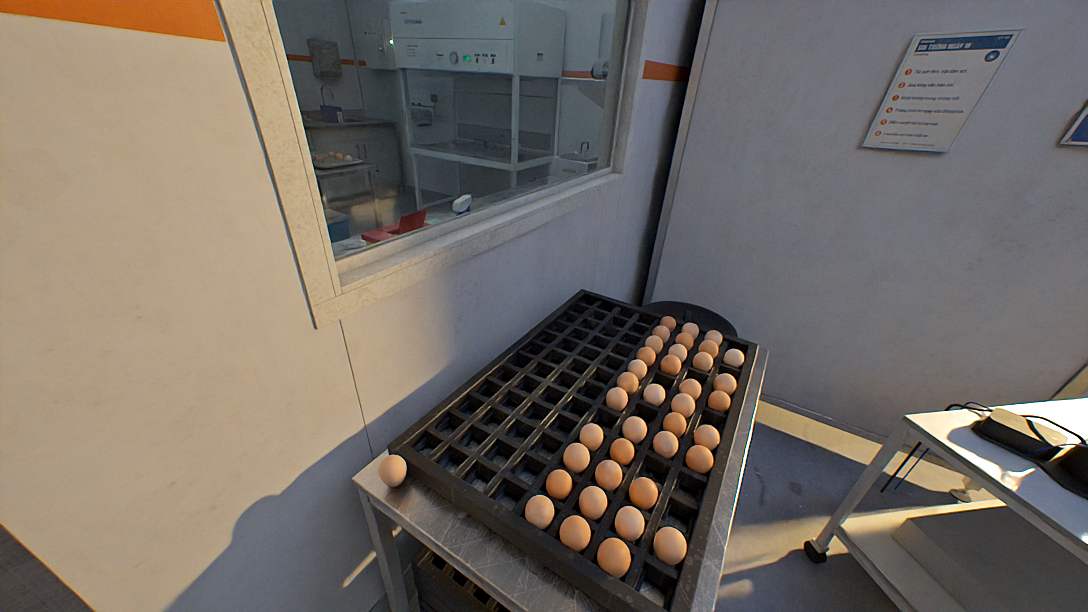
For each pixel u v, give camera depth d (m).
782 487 1.714
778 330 1.826
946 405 1.613
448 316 0.882
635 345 1.061
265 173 0.492
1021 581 1.139
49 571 0.446
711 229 1.801
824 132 1.460
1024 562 1.185
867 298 1.597
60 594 0.461
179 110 0.413
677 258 1.939
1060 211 1.268
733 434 0.751
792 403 1.930
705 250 1.853
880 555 1.269
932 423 1.097
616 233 1.649
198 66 0.415
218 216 0.465
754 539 1.512
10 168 0.344
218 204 0.462
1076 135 1.191
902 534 1.292
